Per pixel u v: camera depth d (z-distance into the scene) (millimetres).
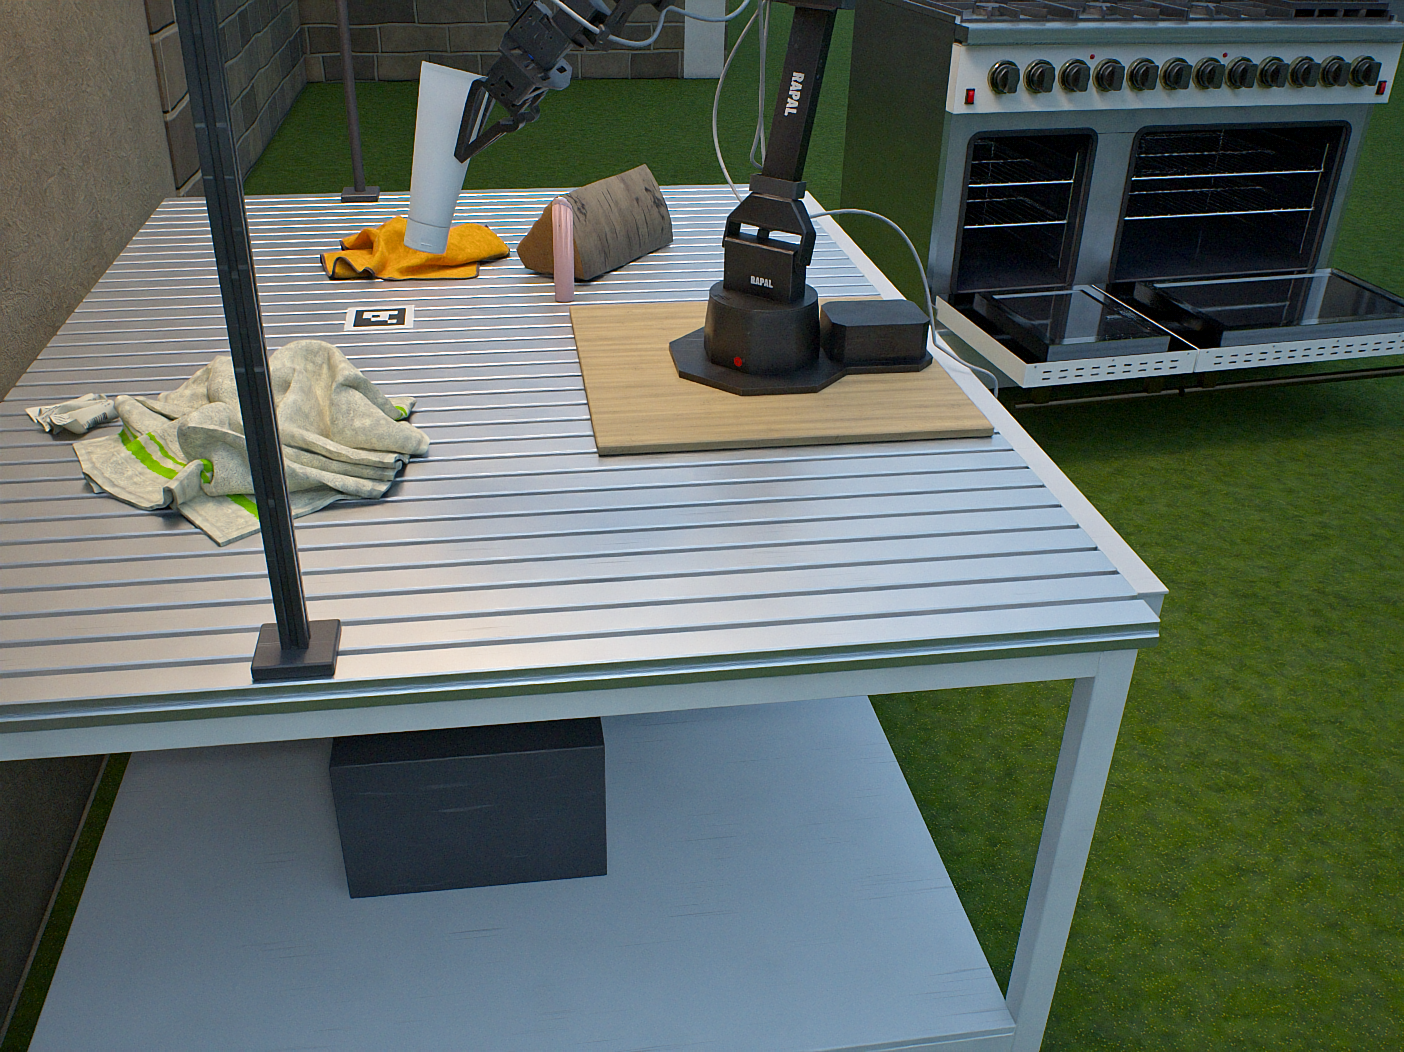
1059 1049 1496
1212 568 2491
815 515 1152
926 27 2923
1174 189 3428
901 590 1042
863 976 1303
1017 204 3244
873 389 1382
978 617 1008
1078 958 1619
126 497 1148
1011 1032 1256
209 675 921
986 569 1074
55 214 1843
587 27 1045
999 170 3461
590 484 1197
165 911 1360
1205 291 3086
